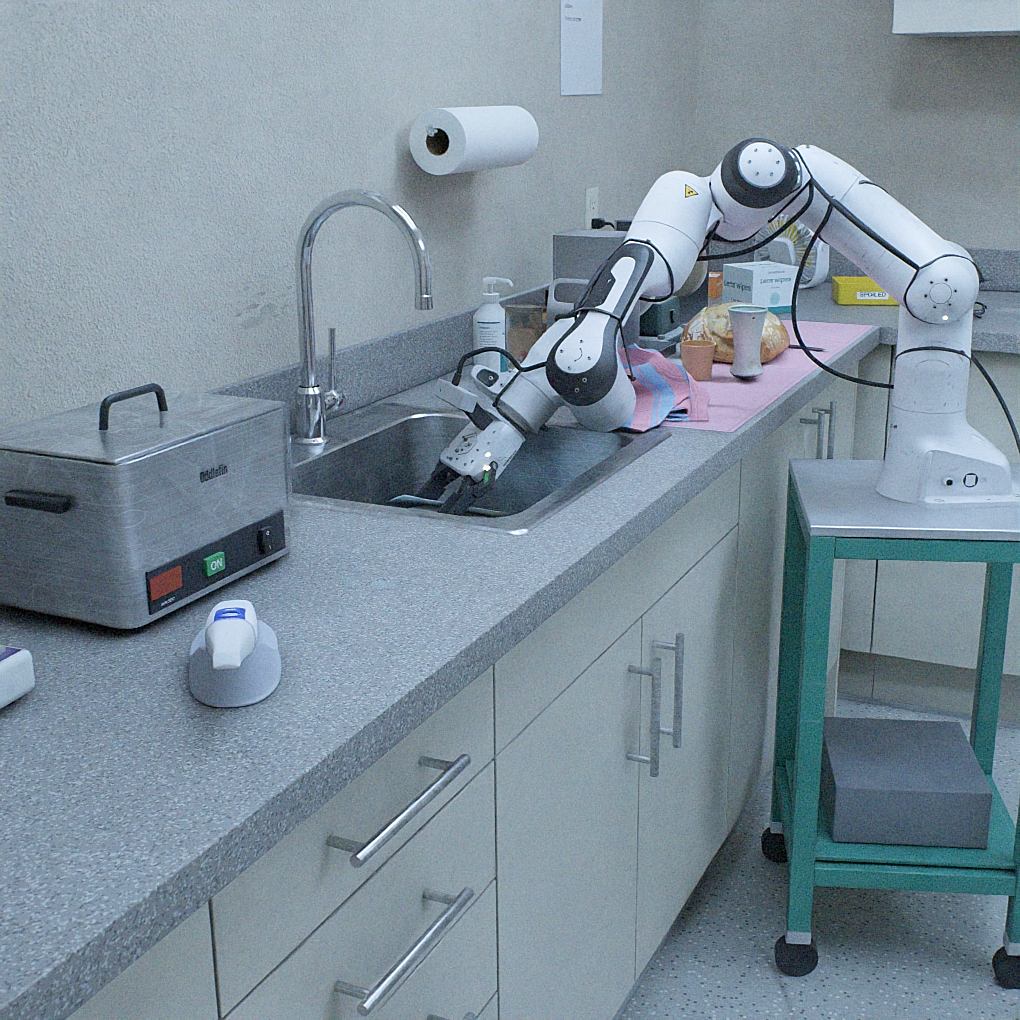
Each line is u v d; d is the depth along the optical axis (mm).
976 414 2947
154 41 1719
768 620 2515
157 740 1108
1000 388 2912
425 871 1355
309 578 1467
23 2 1522
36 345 1600
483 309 2416
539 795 1603
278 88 1962
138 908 890
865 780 2260
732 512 2210
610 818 1843
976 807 2225
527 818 1578
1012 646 3048
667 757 2046
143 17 1697
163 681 1217
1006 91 3286
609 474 1835
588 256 2573
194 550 1365
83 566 1305
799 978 2286
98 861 936
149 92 1722
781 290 3089
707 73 3572
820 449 2549
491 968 1535
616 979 1950
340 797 1188
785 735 2534
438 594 1418
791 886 2232
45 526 1313
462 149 2223
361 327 2240
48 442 1319
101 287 1686
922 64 3348
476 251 2574
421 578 1464
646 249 1988
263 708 1163
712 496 2097
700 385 2352
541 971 1677
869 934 2402
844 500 2176
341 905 1217
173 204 1788
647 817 1992
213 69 1828
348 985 1215
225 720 1141
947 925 2425
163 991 992
